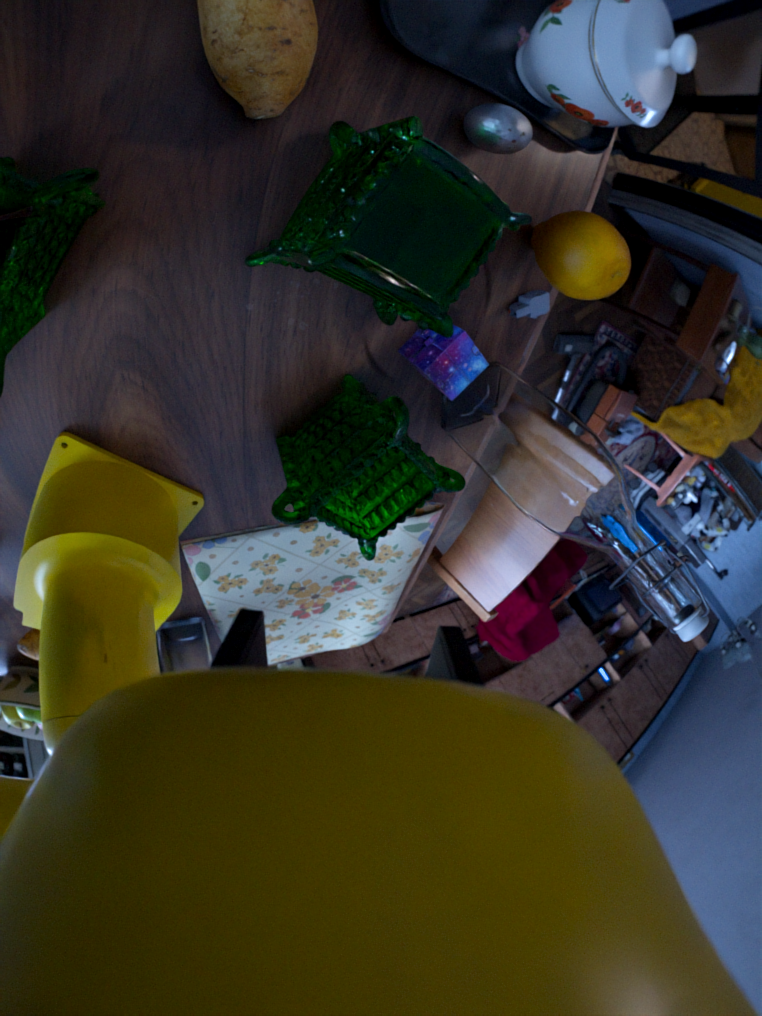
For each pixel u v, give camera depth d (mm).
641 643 3320
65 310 110
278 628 472
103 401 163
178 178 90
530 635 2721
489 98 89
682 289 929
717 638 3543
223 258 141
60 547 141
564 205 174
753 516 2505
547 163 139
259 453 253
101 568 158
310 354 211
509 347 275
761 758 831
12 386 115
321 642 570
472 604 612
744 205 412
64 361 130
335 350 217
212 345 177
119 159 60
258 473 266
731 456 2927
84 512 153
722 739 1475
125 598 161
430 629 2779
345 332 210
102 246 97
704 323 725
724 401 1057
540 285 233
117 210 86
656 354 1363
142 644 155
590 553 3766
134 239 106
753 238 342
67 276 96
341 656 2426
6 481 148
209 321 165
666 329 875
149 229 106
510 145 105
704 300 686
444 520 451
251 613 56
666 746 2233
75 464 173
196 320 160
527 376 1360
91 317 124
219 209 117
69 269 94
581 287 170
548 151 130
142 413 184
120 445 190
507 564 548
